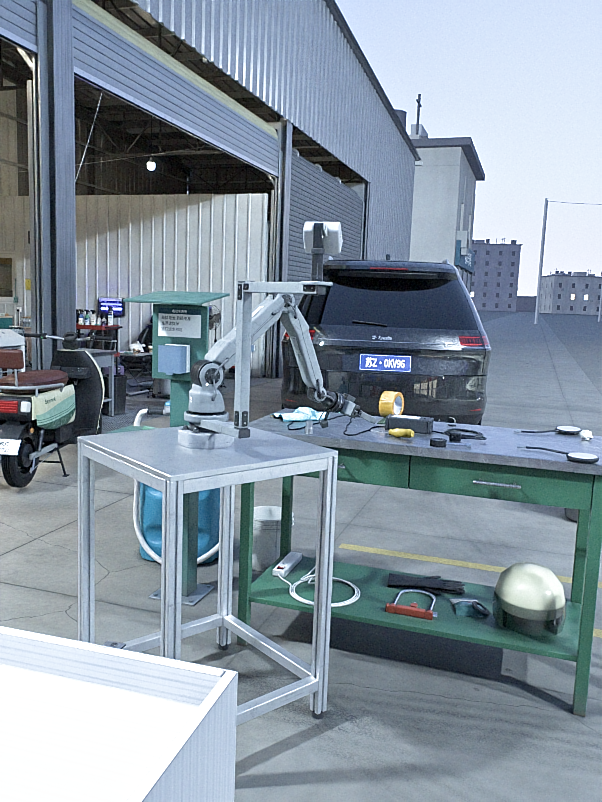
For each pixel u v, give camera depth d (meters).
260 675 2.526
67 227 6.297
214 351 2.178
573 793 1.980
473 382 6.080
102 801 0.787
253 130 10.343
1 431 4.540
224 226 11.761
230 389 10.265
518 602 2.448
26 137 17.009
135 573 3.401
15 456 4.541
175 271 12.141
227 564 2.648
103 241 12.540
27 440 4.781
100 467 5.425
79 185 19.111
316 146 21.557
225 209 11.730
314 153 22.420
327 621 2.239
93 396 5.572
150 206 12.166
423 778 2.015
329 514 2.184
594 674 2.625
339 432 2.596
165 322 2.993
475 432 2.673
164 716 0.947
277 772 2.016
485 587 2.884
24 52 5.989
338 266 6.402
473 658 2.705
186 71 8.425
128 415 7.776
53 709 0.955
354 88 14.942
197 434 2.122
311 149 17.295
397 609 2.602
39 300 6.190
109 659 1.009
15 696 0.982
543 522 4.452
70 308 6.424
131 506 4.463
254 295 11.747
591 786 2.012
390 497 4.887
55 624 2.856
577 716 2.351
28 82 5.956
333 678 2.524
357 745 2.151
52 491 4.734
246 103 17.685
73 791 0.801
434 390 5.991
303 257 12.950
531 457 2.288
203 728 0.867
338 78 13.778
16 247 13.142
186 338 2.971
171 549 1.829
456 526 4.303
